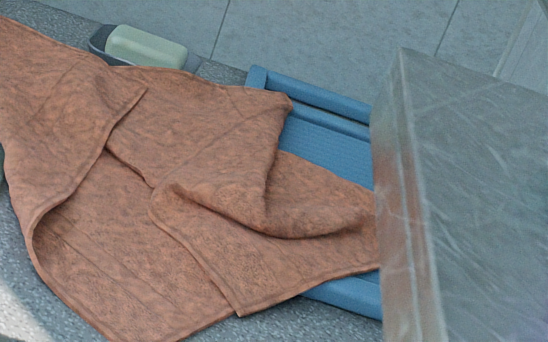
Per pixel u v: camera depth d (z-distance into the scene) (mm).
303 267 881
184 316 809
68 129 980
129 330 773
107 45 1144
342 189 1023
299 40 1255
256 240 888
